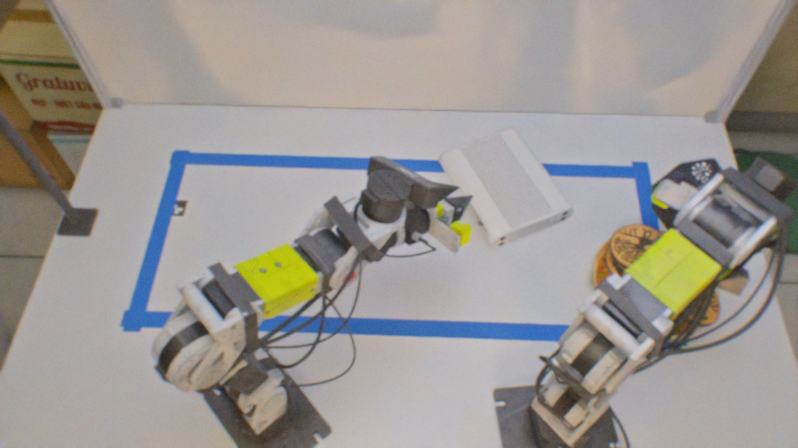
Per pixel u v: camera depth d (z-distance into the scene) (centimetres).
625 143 136.1
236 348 76.5
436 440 103.1
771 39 119.8
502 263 120.6
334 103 140.9
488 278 118.9
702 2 116.1
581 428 92.1
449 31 123.6
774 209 72.5
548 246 122.5
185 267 120.5
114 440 103.4
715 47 124.4
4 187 221.0
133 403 106.7
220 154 135.1
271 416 96.4
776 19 116.1
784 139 230.5
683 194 90.6
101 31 126.8
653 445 102.6
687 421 104.6
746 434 103.4
